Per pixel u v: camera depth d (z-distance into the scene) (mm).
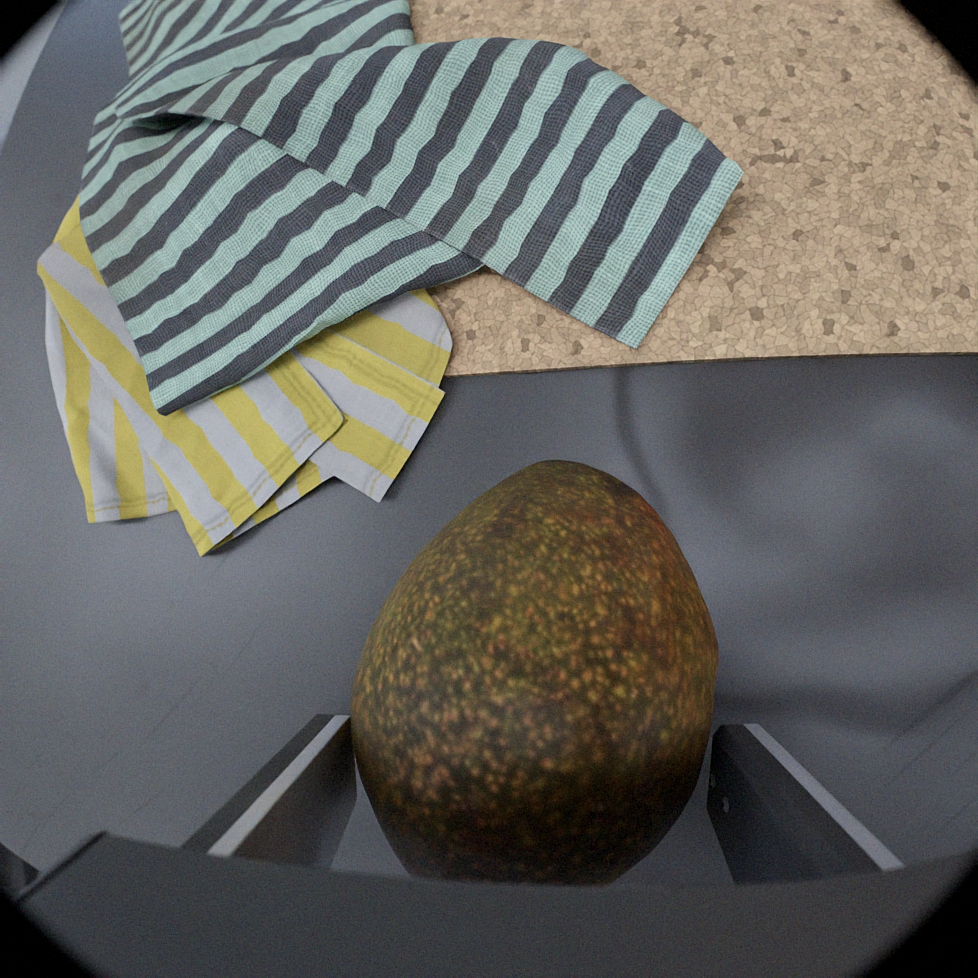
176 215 171
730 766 92
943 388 130
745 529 141
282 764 87
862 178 137
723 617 141
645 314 150
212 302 180
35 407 228
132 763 192
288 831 78
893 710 126
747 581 140
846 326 136
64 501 216
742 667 138
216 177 163
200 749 183
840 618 132
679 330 148
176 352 181
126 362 182
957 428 128
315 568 177
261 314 174
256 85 158
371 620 169
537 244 155
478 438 165
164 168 171
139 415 183
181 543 194
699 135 139
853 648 130
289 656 176
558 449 158
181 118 189
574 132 150
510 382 164
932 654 125
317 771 91
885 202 135
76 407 204
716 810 97
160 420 183
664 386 151
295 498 179
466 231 161
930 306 130
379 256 162
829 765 129
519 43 154
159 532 198
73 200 237
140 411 183
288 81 158
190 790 183
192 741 185
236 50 186
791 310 140
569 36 167
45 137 254
